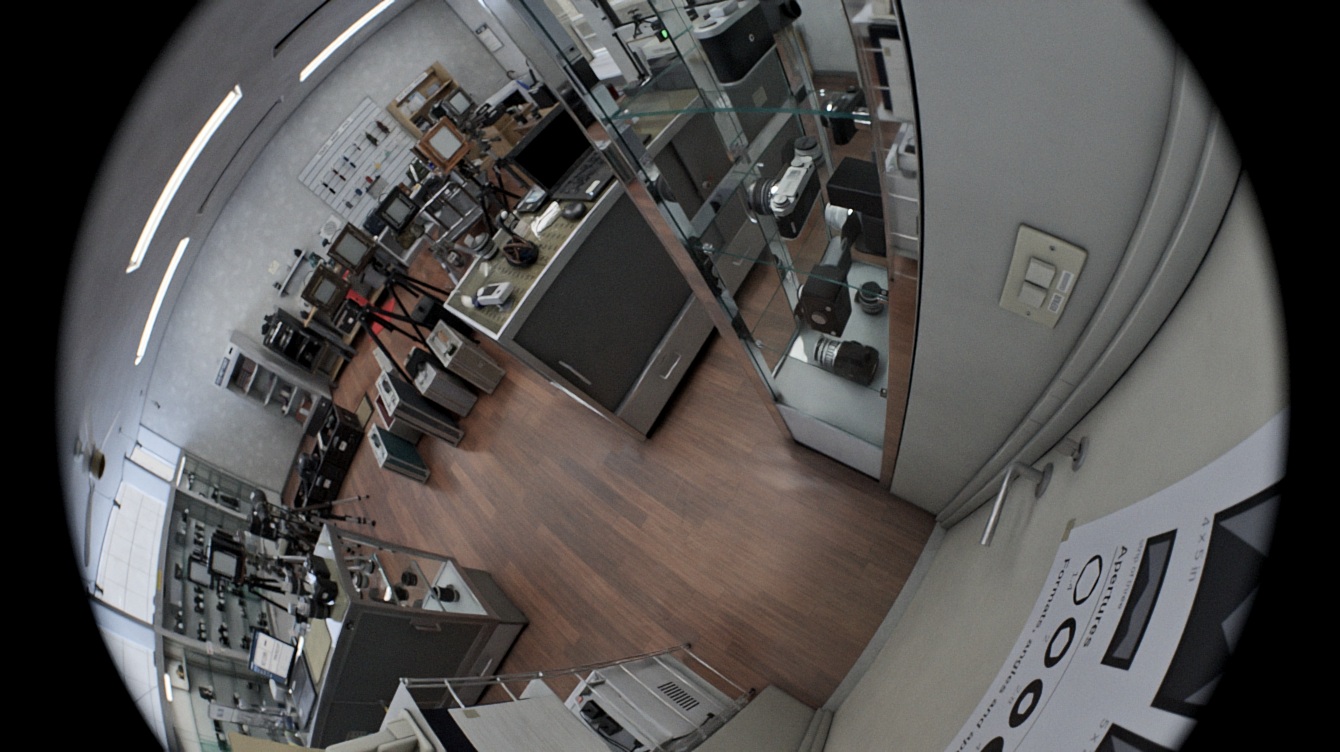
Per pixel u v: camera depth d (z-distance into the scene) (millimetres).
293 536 2117
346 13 1461
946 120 224
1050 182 197
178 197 1007
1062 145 163
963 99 197
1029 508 437
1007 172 223
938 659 481
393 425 2476
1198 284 105
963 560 719
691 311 1704
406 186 3887
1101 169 149
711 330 1909
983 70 164
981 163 235
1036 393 414
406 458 2346
